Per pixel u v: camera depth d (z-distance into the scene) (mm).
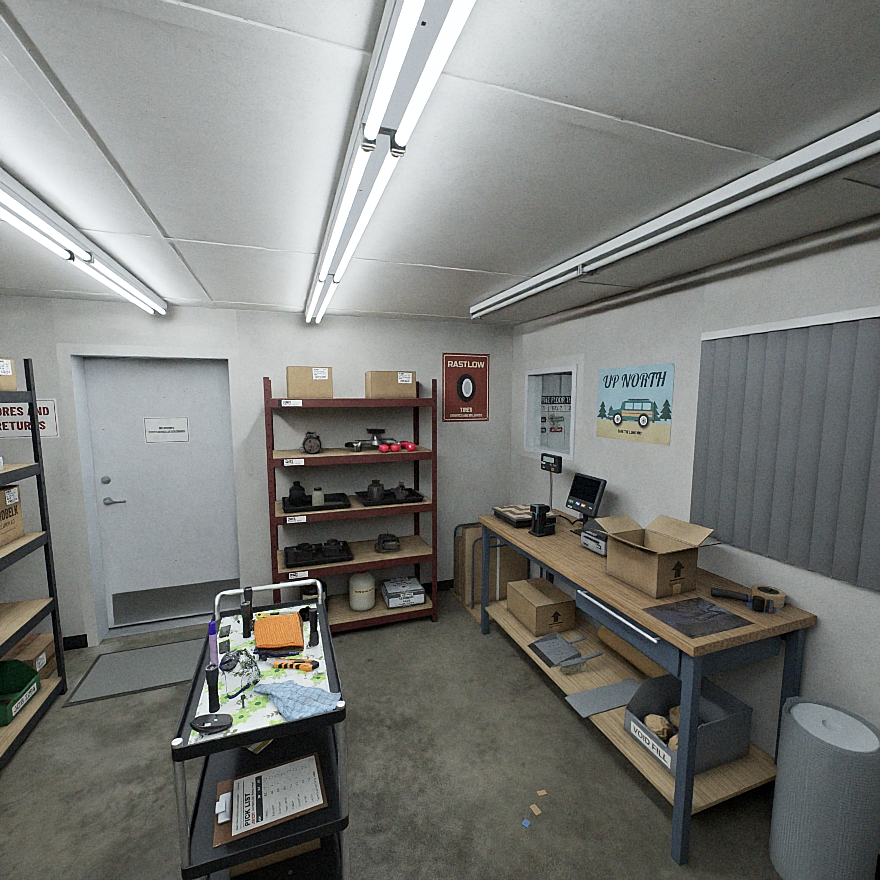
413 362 3679
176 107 970
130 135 1074
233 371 3228
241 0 709
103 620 3232
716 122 1024
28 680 2486
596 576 2120
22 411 2836
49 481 2927
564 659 2538
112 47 804
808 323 1698
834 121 1021
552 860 1673
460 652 3038
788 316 1814
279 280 2404
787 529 1822
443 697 2583
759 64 846
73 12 731
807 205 1467
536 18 743
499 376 3962
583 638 2713
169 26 758
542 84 899
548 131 1058
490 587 3710
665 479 2434
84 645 3095
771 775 1793
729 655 1684
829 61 838
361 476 3636
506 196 1401
